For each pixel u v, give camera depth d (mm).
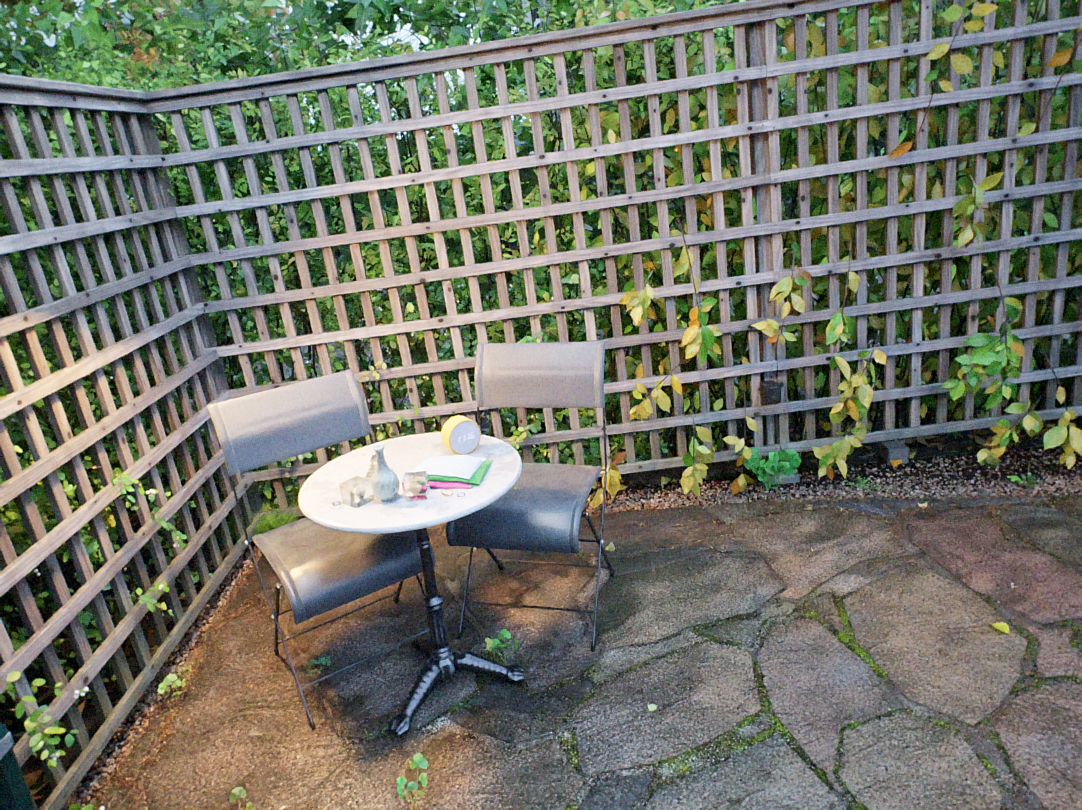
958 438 3770
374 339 3301
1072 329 3278
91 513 2315
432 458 2192
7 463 2040
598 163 3074
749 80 3024
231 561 3172
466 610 2803
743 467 3643
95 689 2269
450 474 2073
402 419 3372
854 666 2319
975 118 3105
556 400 2714
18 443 2182
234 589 3120
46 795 2172
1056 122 3078
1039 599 2535
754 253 3194
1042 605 2505
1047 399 3402
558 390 2705
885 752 2006
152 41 3748
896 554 2866
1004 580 2649
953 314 3661
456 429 2245
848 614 2556
